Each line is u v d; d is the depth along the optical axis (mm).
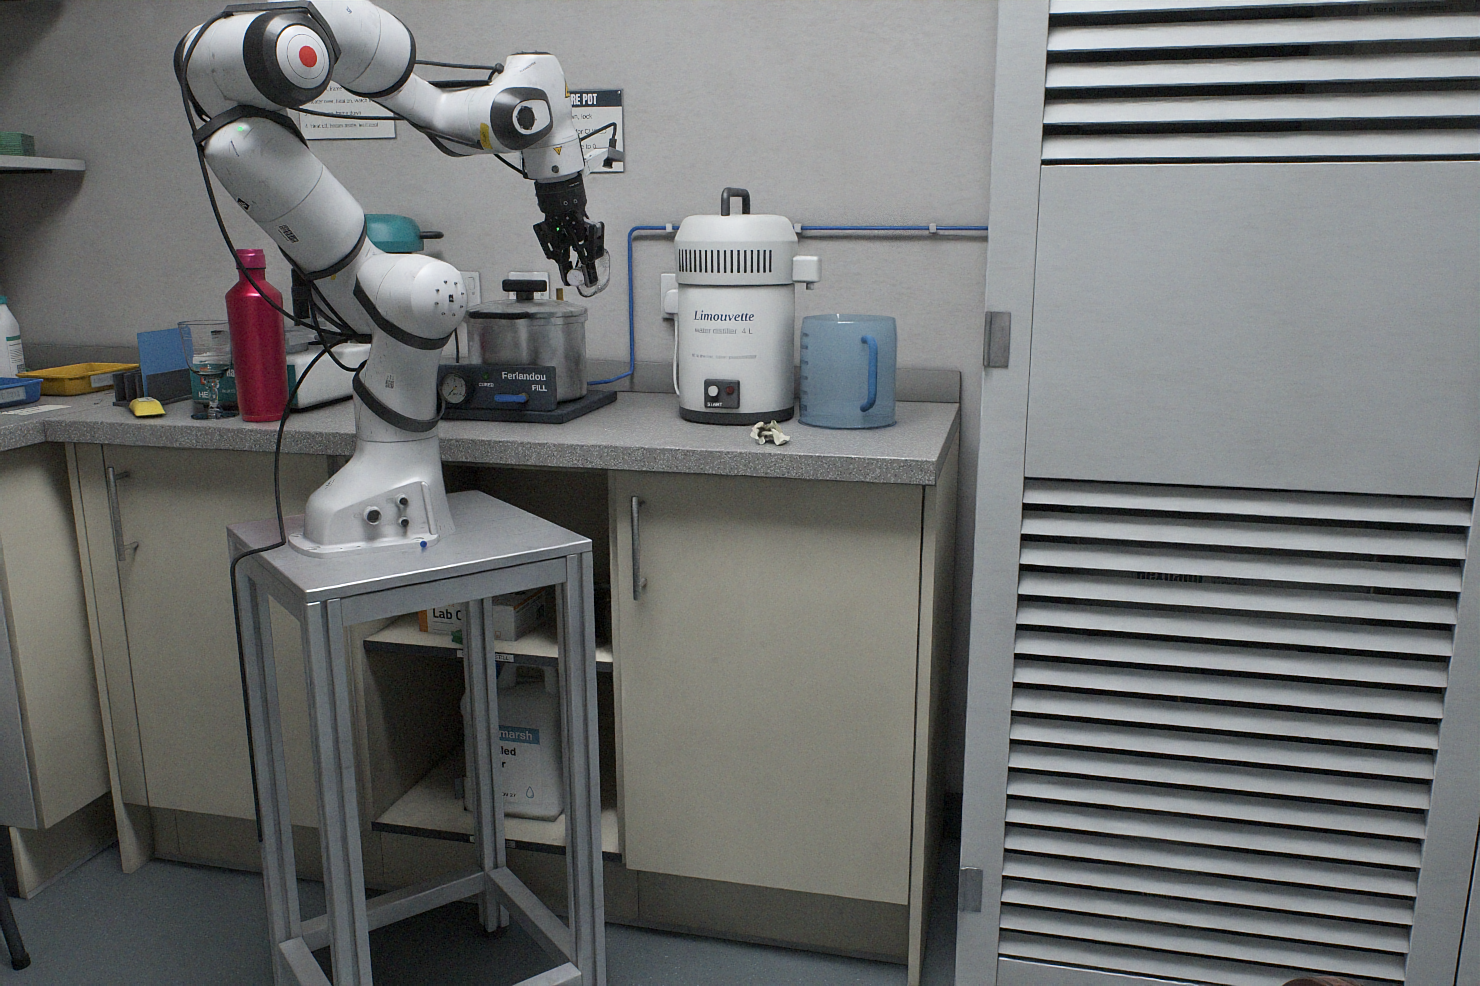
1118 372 1515
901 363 2234
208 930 2113
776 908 2051
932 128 2126
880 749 1868
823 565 1821
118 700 2205
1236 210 1440
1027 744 1841
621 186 2283
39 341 2677
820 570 1824
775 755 1914
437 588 1516
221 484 2044
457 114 1705
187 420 2035
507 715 2116
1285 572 1527
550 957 2035
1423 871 1567
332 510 1563
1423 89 1679
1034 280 1514
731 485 1827
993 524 1597
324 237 1460
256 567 1608
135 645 2167
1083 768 1648
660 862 2009
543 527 1704
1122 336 1504
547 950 1872
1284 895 1626
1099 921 1702
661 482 1853
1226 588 1555
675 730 1946
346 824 1502
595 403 2137
